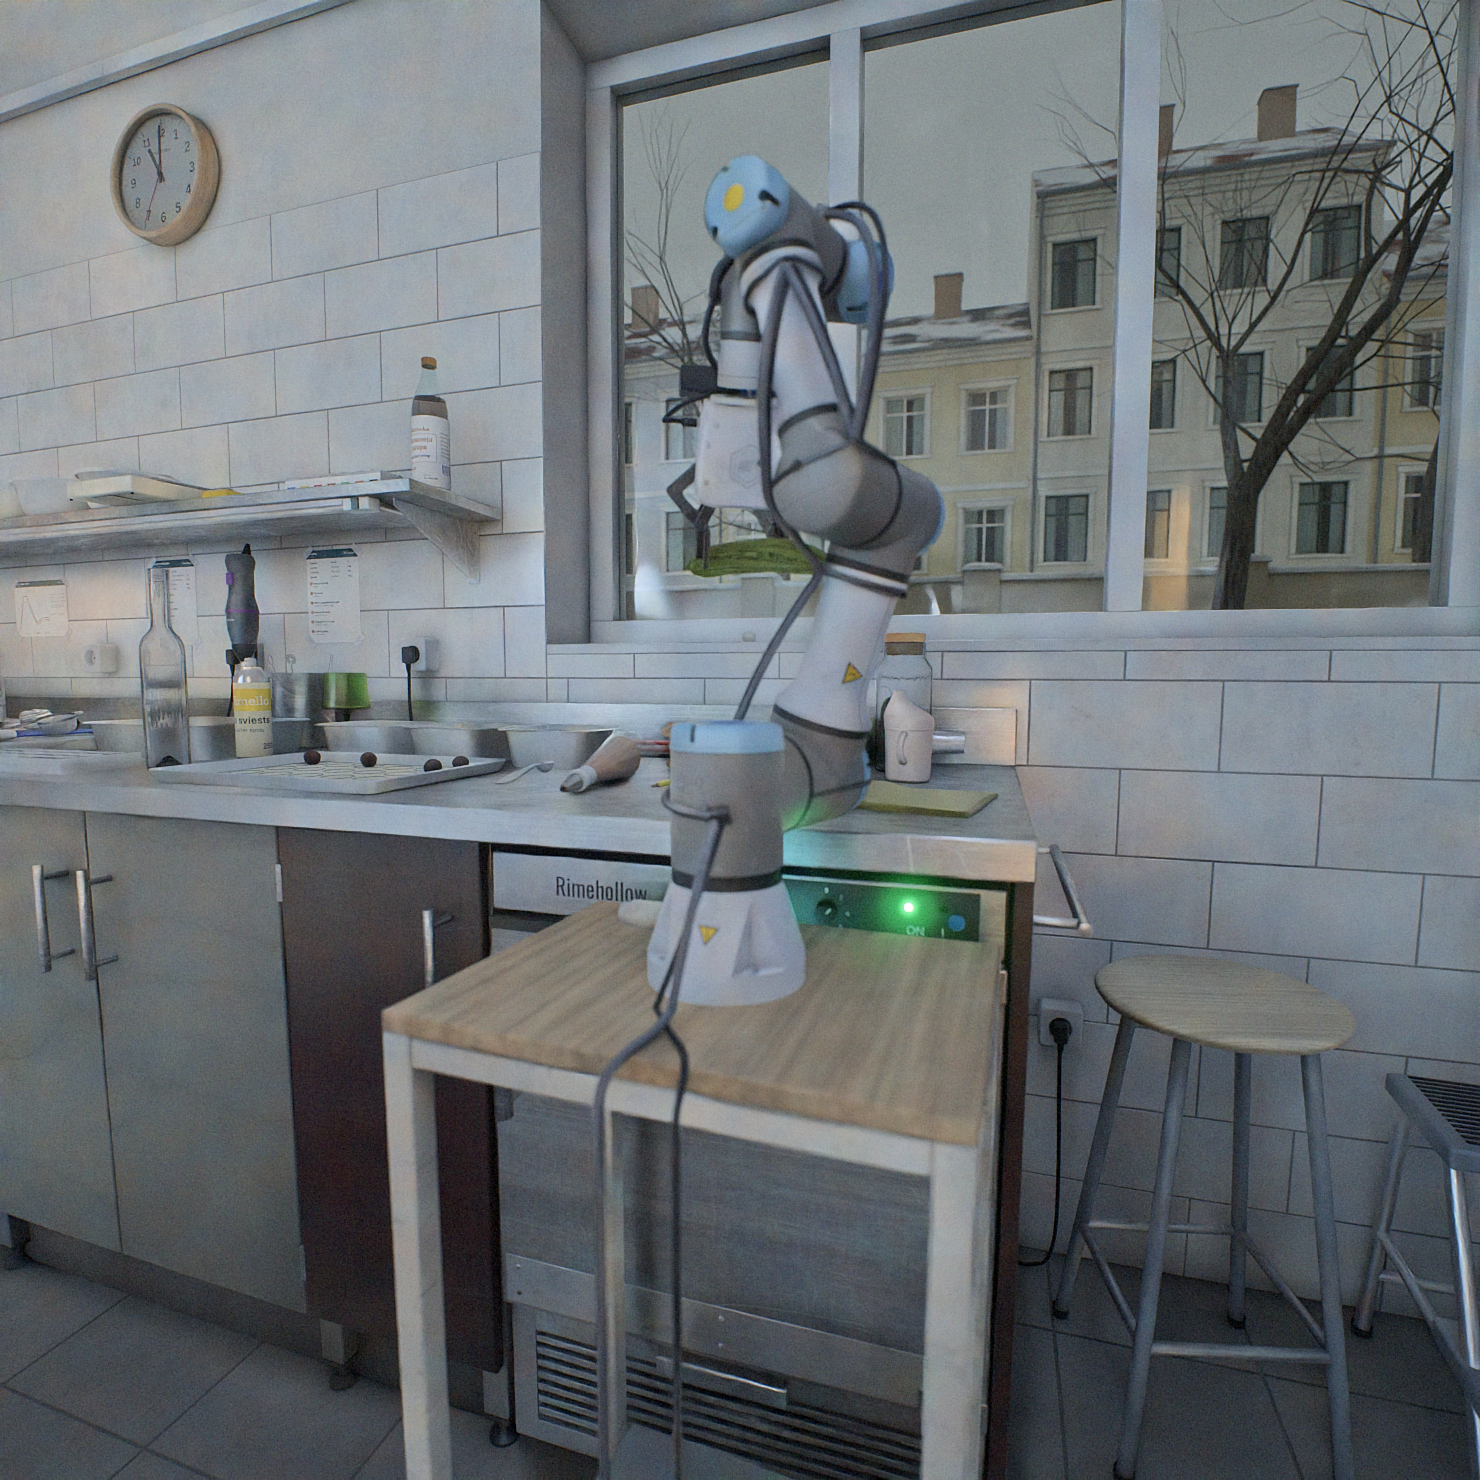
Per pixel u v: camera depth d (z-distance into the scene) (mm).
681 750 600
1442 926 1220
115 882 1135
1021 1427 1096
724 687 1538
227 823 1059
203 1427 1082
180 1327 1253
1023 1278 1380
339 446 1759
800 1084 470
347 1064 1032
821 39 1570
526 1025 549
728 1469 788
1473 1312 937
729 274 716
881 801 915
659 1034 537
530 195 1572
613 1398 886
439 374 1667
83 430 1992
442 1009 574
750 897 599
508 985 621
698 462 784
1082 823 1366
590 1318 964
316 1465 1032
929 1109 443
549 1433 1025
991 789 1079
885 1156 451
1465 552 1323
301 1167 1073
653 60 1666
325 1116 1052
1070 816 1371
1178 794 1318
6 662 2152
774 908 609
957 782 1153
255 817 1004
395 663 1762
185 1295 1272
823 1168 857
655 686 1581
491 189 1596
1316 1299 1317
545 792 1033
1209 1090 1341
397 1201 582
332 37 1682
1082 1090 1403
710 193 579
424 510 1523
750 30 1600
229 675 1911
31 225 1997
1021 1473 1029
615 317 1764
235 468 1852
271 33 1728
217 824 1065
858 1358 863
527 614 1653
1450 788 1202
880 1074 483
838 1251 860
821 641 675
